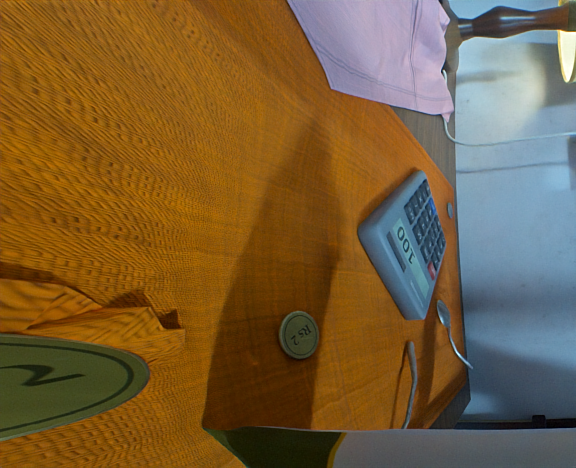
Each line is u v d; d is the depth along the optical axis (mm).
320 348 130
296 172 101
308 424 117
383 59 144
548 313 448
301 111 89
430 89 244
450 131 361
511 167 408
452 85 348
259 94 70
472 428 442
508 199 418
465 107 391
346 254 151
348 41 108
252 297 87
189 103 57
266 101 72
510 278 442
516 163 406
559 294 441
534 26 232
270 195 88
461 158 410
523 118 389
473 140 403
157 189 51
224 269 70
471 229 432
